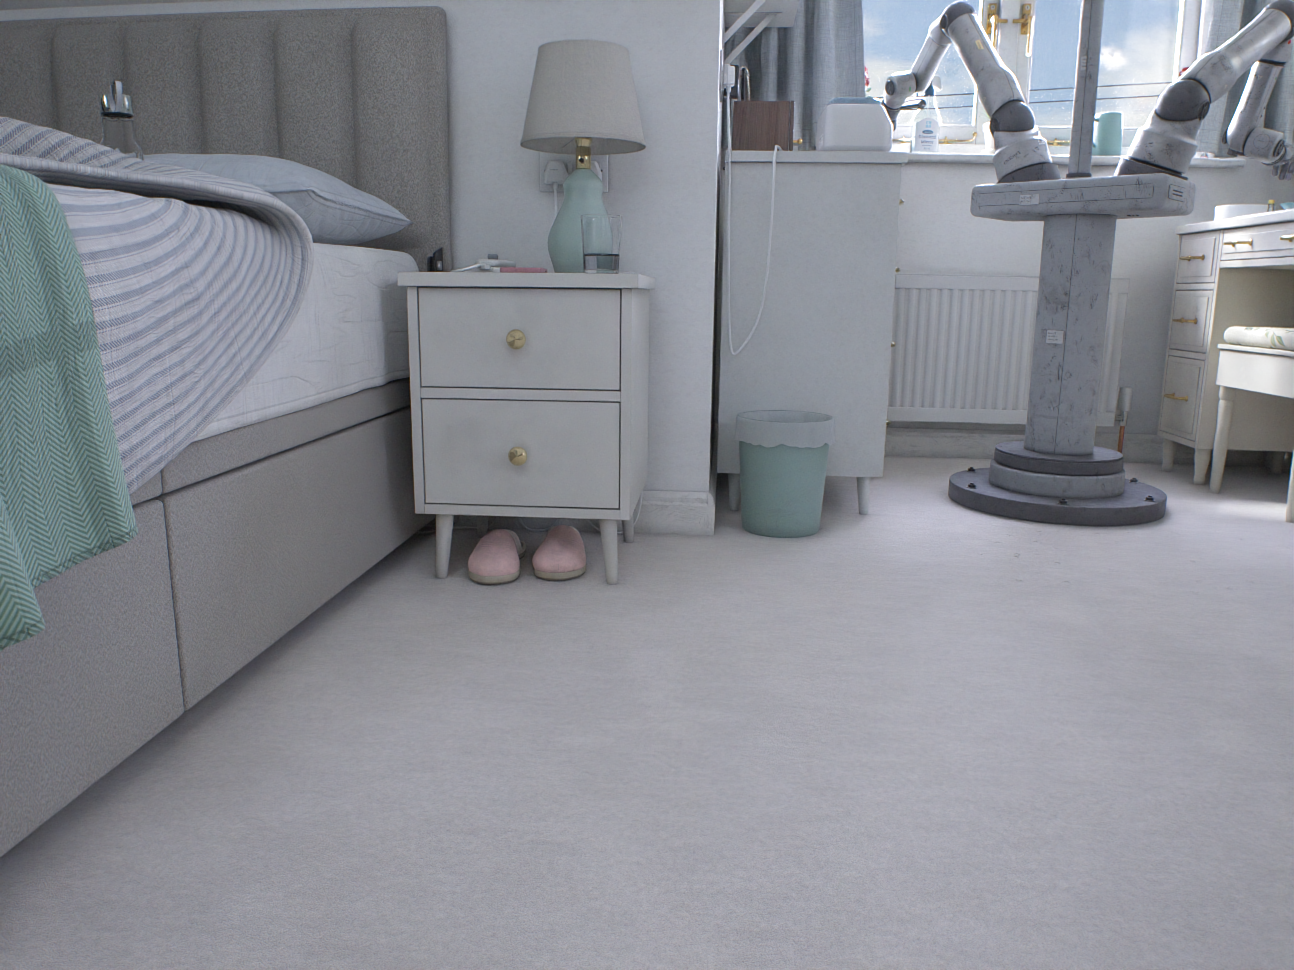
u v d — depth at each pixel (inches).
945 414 121.20
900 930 31.72
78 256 32.86
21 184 30.87
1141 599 67.22
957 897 33.50
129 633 39.06
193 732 45.22
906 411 121.52
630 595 66.97
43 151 45.13
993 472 98.31
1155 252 118.87
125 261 35.96
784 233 86.57
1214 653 56.94
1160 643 58.58
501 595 66.58
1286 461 117.56
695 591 68.05
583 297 64.29
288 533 53.66
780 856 35.96
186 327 40.08
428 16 75.02
